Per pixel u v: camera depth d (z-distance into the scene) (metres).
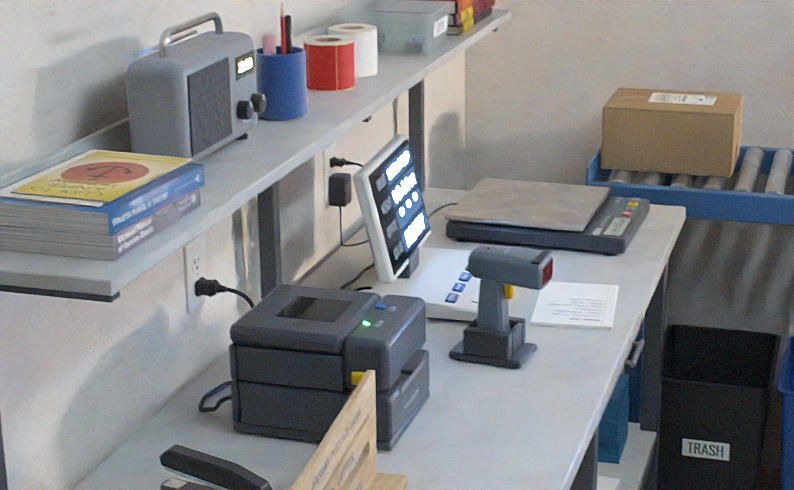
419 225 2.804
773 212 3.307
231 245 2.513
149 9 2.150
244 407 2.152
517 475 2.041
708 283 3.896
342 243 3.073
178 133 1.916
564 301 2.677
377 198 2.594
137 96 1.914
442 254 2.855
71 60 1.948
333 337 2.079
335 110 2.318
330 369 2.090
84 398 2.060
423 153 3.365
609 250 2.933
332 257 2.952
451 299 2.613
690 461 3.572
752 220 3.327
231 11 2.431
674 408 3.535
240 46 2.066
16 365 1.880
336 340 2.077
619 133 3.475
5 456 1.873
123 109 2.099
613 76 3.803
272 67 2.227
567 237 2.953
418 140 3.340
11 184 1.709
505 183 3.244
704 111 3.408
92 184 1.686
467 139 3.972
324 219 2.954
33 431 1.934
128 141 2.055
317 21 2.821
